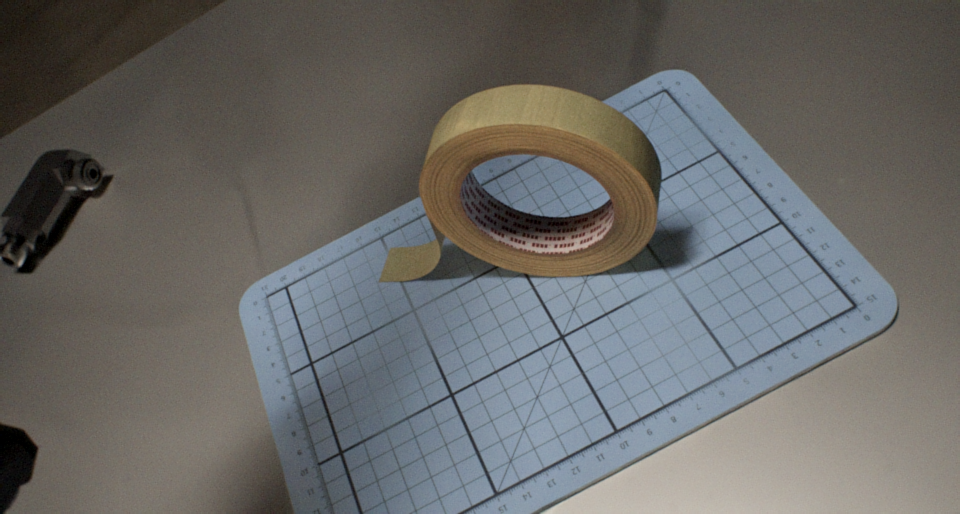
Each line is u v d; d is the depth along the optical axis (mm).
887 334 371
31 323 522
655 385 384
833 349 370
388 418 412
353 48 583
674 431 370
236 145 561
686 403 375
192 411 452
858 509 335
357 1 611
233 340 471
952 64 439
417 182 498
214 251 513
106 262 534
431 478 389
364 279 464
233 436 436
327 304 462
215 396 453
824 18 480
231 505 414
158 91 618
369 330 444
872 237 398
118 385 476
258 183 535
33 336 516
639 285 414
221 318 482
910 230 395
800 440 356
